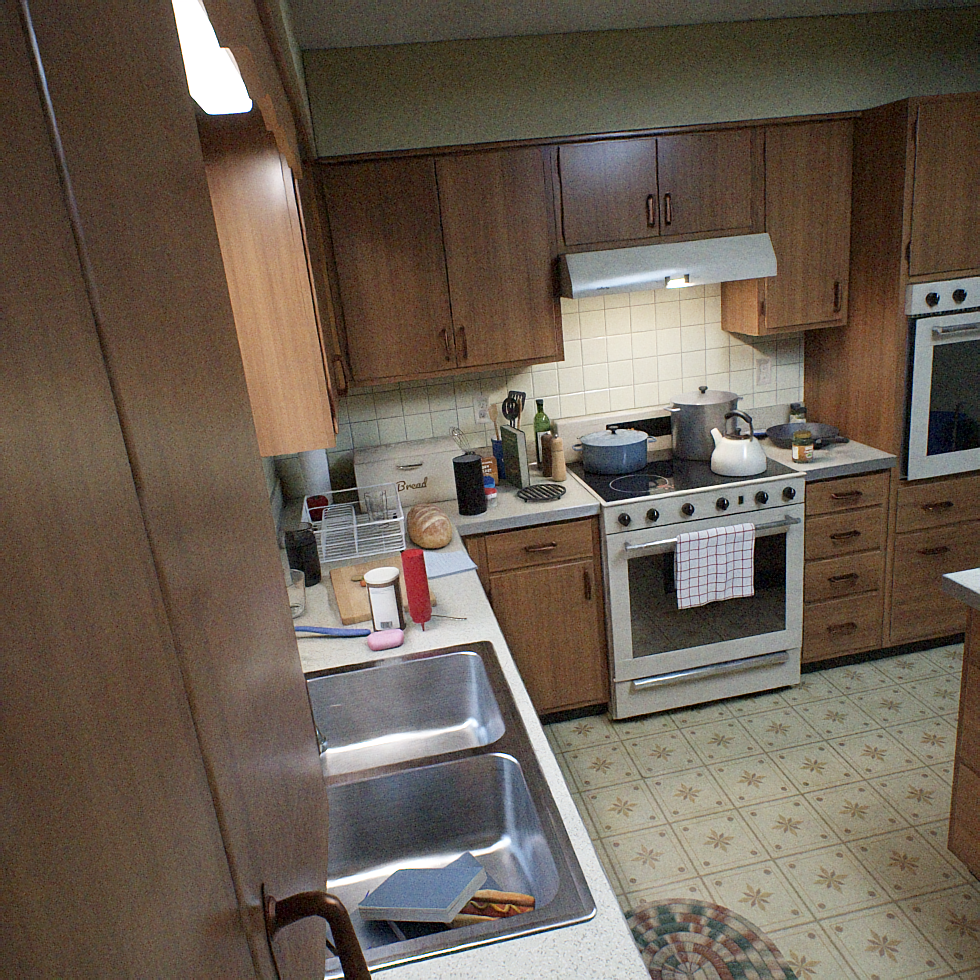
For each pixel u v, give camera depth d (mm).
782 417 3457
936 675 3128
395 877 1301
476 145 2616
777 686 3066
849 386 3128
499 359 2856
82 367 212
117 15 311
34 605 162
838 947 2017
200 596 303
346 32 2307
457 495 2734
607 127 2665
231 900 281
